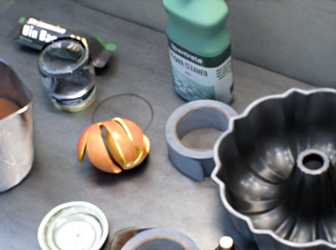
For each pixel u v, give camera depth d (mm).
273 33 1275
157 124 1274
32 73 1374
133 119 1286
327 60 1253
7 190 1223
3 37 1439
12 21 1463
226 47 1190
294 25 1238
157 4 1378
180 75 1257
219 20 1139
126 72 1353
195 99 1273
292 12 1221
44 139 1279
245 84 1308
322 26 1208
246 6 1265
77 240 1143
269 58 1322
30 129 1166
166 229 1095
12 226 1180
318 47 1244
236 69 1331
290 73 1321
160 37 1397
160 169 1218
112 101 1315
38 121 1304
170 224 1154
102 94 1327
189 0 1135
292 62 1300
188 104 1233
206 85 1230
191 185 1193
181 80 1265
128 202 1186
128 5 1422
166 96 1309
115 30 1420
